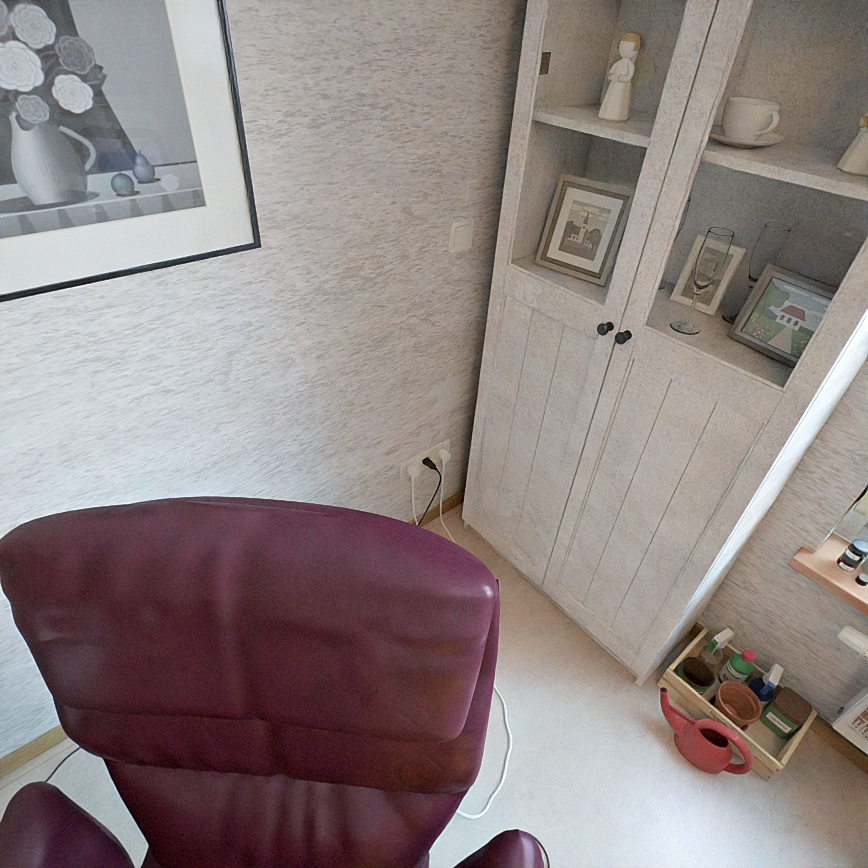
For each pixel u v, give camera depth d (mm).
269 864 862
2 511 1061
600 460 1422
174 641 619
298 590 588
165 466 1245
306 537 601
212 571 591
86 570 591
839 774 1502
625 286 1166
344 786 851
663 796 1438
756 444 1076
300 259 1195
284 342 1280
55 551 588
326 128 1082
